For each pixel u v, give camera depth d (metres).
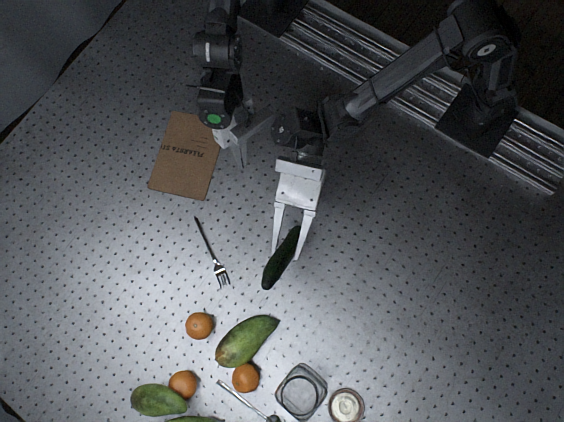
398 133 1.112
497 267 1.010
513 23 0.729
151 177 1.141
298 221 1.080
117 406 1.013
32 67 1.161
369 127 1.123
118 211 1.131
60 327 1.071
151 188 1.133
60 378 1.041
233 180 1.122
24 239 1.136
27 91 1.194
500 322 0.981
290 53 1.197
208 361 1.019
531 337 0.967
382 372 0.978
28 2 1.077
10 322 1.085
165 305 1.060
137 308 1.065
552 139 1.051
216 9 0.774
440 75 1.119
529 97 2.021
